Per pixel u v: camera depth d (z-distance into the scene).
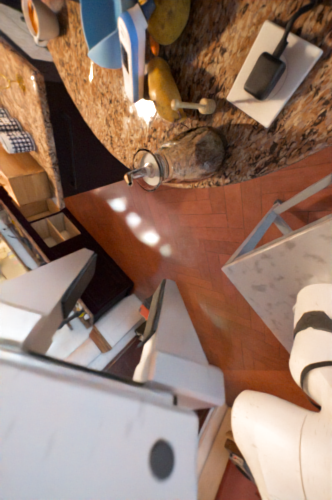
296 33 0.213
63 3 0.399
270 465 0.252
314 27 0.203
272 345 1.715
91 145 0.954
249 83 0.237
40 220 3.316
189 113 0.337
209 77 0.290
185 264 1.987
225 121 0.305
